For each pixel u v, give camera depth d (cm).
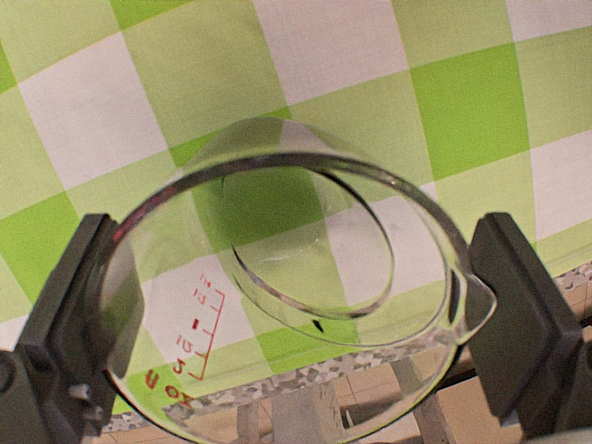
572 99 13.2
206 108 12.5
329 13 11.7
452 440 55.1
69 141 12.5
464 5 11.8
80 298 7.5
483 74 12.7
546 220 15.2
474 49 12.4
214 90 12.3
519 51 12.4
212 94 12.4
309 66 12.3
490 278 9.2
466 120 13.3
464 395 125.9
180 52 11.8
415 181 14.1
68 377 7.0
